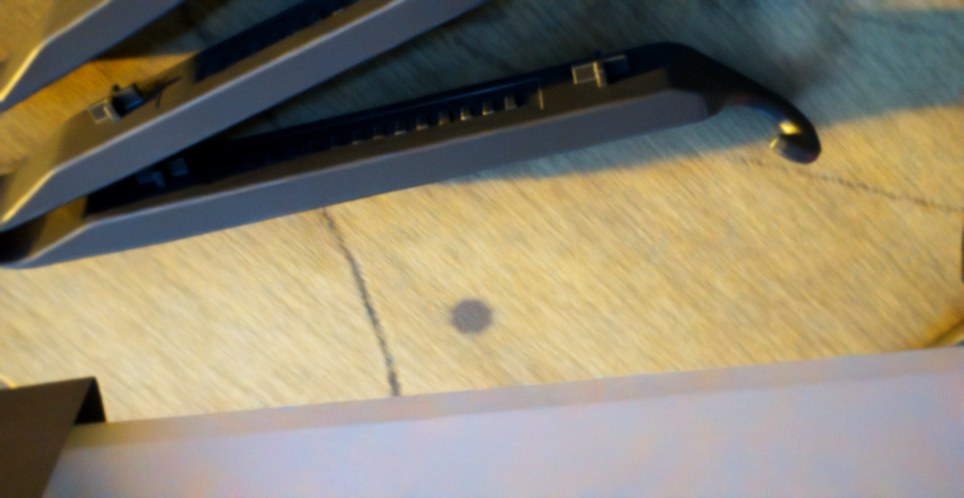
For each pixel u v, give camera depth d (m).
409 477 0.073
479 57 0.281
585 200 0.294
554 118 0.269
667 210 0.296
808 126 0.281
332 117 0.285
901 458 0.071
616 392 0.079
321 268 0.299
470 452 0.074
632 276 0.302
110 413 0.313
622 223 0.297
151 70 0.281
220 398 0.312
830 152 0.291
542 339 0.307
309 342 0.306
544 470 0.072
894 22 0.280
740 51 0.282
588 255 0.300
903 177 0.294
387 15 0.260
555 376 0.311
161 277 0.299
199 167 0.282
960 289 0.305
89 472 0.076
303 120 0.286
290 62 0.263
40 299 0.301
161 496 0.073
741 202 0.295
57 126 0.285
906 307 0.306
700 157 0.291
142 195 0.279
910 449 0.071
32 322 0.303
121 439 0.079
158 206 0.275
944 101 0.287
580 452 0.073
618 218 0.296
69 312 0.302
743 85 0.280
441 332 0.306
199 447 0.077
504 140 0.271
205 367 0.308
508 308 0.304
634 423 0.075
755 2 0.278
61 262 0.279
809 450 0.072
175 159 0.280
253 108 0.267
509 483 0.072
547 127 0.270
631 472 0.071
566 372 0.311
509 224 0.296
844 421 0.074
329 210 0.294
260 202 0.275
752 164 0.292
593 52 0.277
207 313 0.303
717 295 0.304
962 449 0.071
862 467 0.070
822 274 0.303
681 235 0.298
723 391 0.078
